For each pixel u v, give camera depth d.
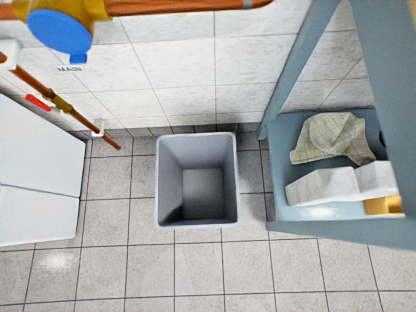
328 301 0.929
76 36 0.397
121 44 0.565
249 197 1.047
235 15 0.499
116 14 0.408
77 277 0.979
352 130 0.842
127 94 0.781
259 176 1.071
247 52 0.610
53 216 0.876
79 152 1.063
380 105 0.336
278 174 0.849
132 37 0.546
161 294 0.952
